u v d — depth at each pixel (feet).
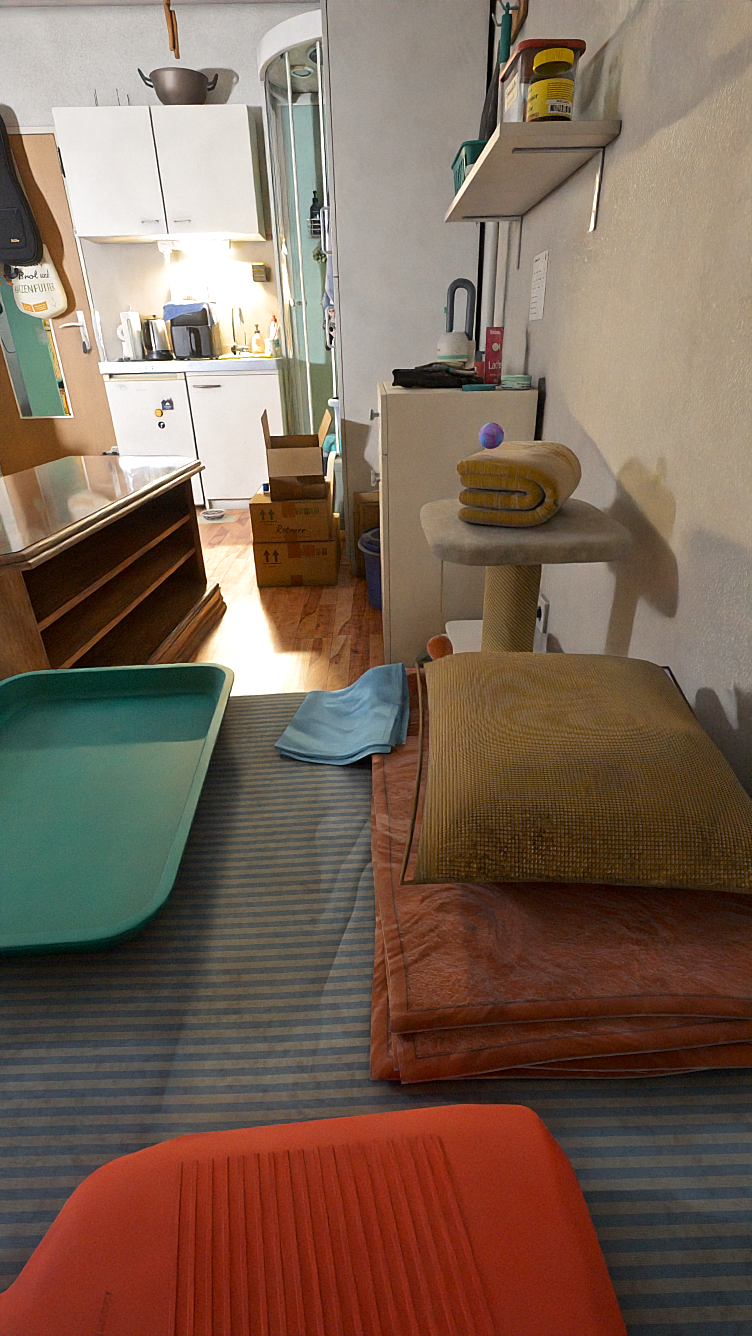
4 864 1.798
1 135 10.829
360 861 1.804
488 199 4.745
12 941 1.440
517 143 3.420
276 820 1.977
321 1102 1.240
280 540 8.187
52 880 1.740
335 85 6.430
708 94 2.455
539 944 1.458
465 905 1.562
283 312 11.611
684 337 2.691
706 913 1.531
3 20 10.534
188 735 2.380
